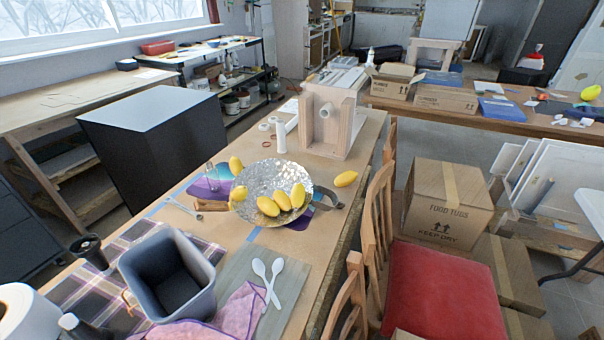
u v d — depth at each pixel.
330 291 1.330
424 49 4.214
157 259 0.606
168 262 0.631
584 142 1.692
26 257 1.384
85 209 1.784
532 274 1.277
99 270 0.634
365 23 6.624
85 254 0.577
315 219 0.830
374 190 0.887
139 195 1.624
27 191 1.807
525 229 1.481
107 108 1.483
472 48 6.276
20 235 1.340
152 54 2.392
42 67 1.826
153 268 0.606
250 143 1.221
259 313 0.576
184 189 0.941
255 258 0.688
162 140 1.369
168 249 0.621
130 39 2.272
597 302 1.470
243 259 0.702
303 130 1.102
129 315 0.579
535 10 4.704
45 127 1.460
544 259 1.699
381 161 2.626
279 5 4.283
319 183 0.981
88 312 0.583
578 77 3.125
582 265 1.232
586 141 1.685
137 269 0.574
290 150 1.174
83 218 1.759
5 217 1.270
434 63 3.839
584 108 1.847
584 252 1.582
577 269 1.253
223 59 3.352
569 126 1.646
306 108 1.040
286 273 0.670
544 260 1.693
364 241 0.735
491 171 1.779
